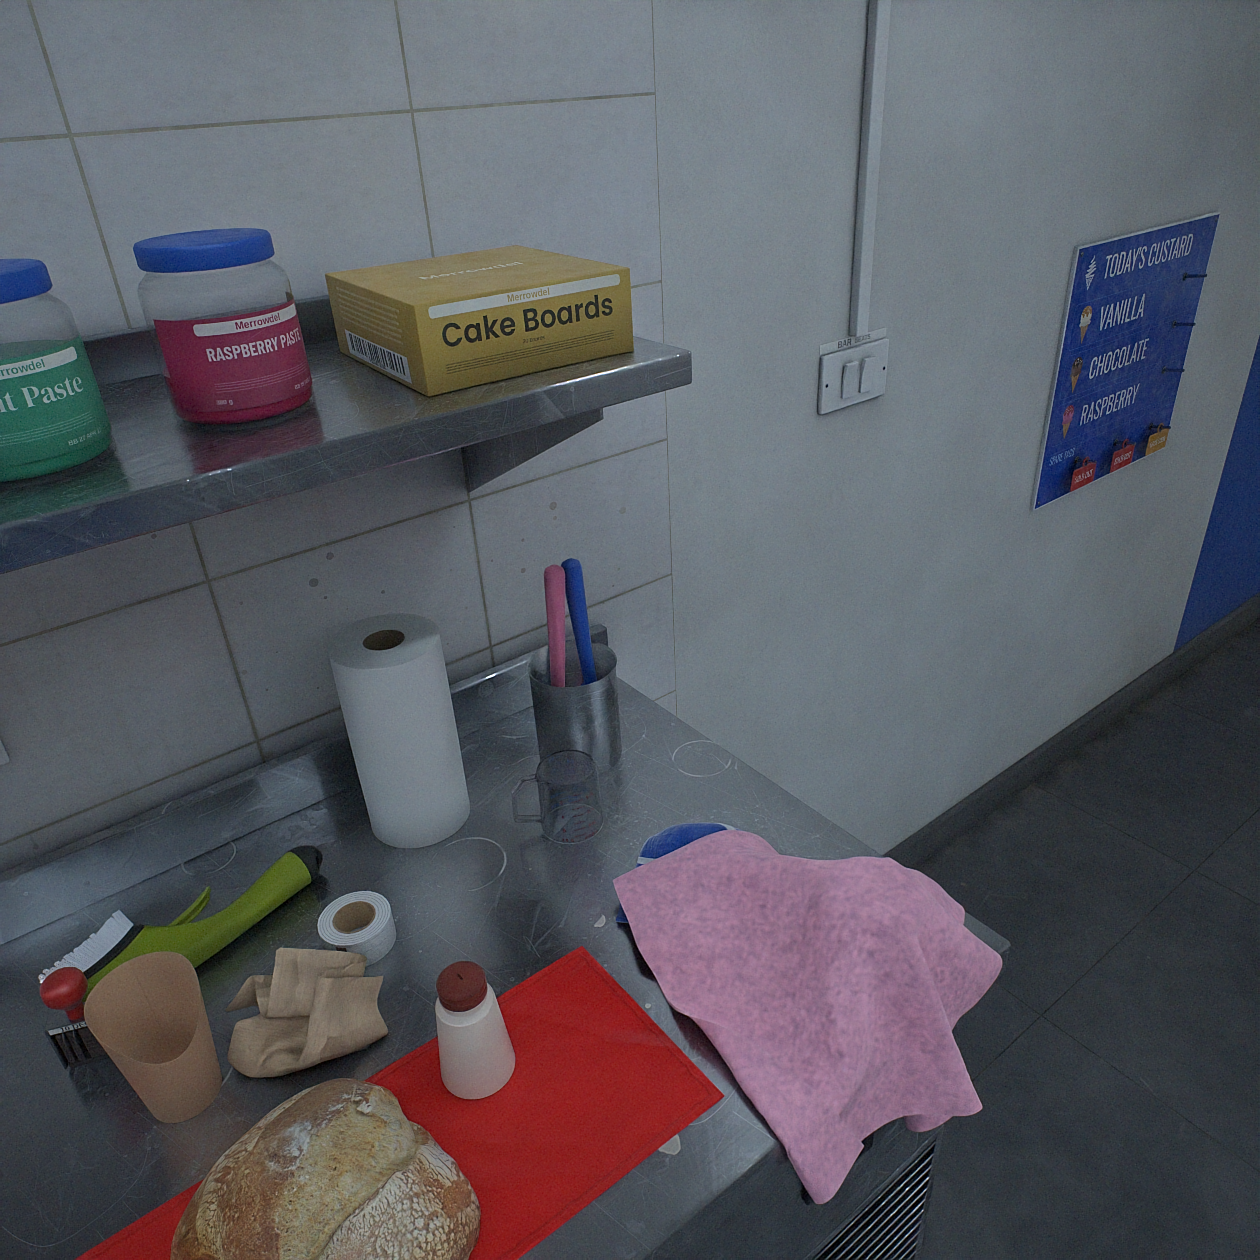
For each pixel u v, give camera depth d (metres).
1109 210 1.711
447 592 1.150
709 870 0.901
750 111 1.158
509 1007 0.851
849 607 1.677
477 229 1.003
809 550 1.548
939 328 1.539
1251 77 1.838
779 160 1.213
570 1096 0.774
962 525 1.804
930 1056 0.797
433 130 0.938
